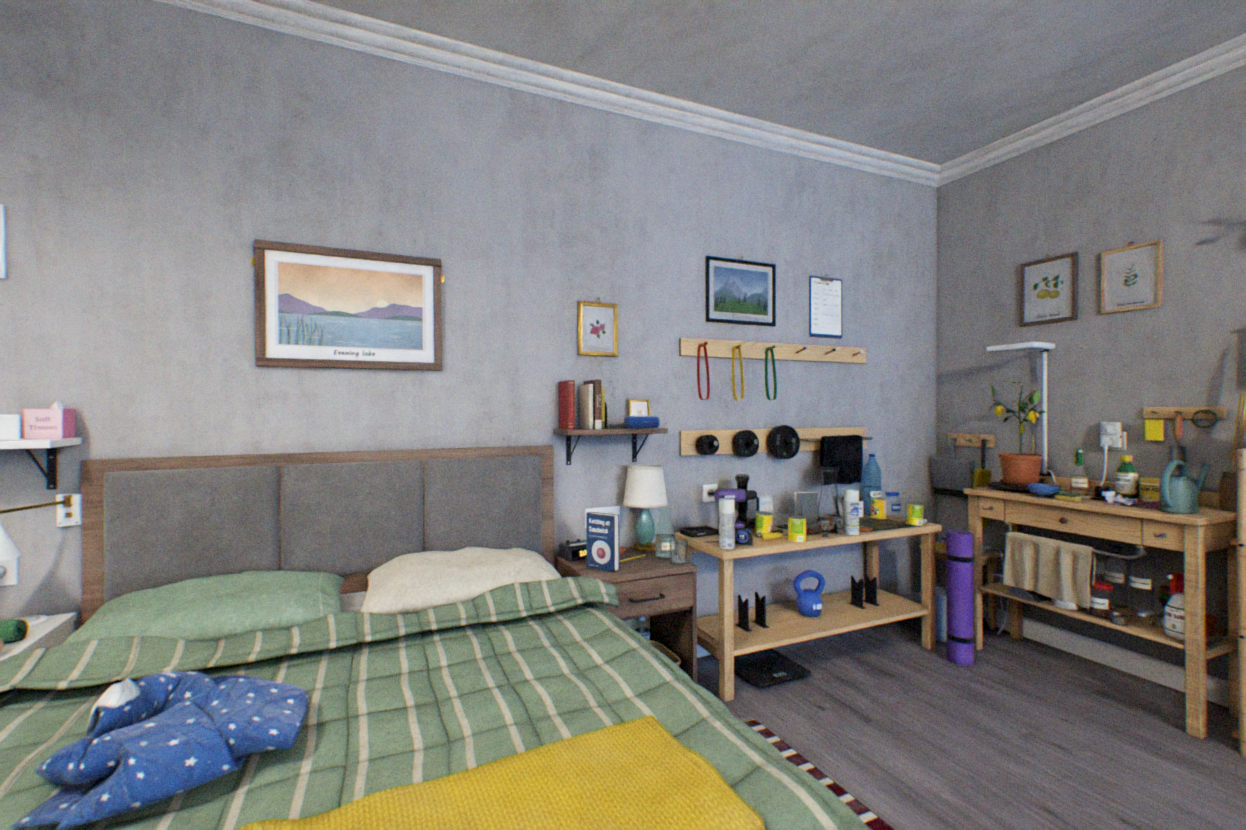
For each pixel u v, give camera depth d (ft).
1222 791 5.975
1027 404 9.024
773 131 9.453
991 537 10.454
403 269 7.237
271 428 6.678
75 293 5.962
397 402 7.244
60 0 5.920
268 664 4.655
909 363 11.111
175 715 3.259
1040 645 9.551
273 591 5.440
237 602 5.176
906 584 11.093
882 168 10.654
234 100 6.526
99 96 6.042
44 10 5.870
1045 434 9.498
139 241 6.175
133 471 6.039
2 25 5.744
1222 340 7.678
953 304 11.094
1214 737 6.939
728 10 6.736
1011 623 9.875
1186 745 6.768
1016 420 10.042
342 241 6.980
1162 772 6.266
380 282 7.126
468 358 7.608
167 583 6.090
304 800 3.016
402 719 3.771
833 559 10.313
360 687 4.249
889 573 10.901
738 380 9.434
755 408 9.580
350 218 7.016
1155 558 8.325
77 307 5.969
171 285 6.288
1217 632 7.450
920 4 6.674
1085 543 9.111
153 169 6.224
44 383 5.866
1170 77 8.047
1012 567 8.648
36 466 5.844
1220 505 7.437
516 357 7.879
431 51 7.258
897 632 10.078
